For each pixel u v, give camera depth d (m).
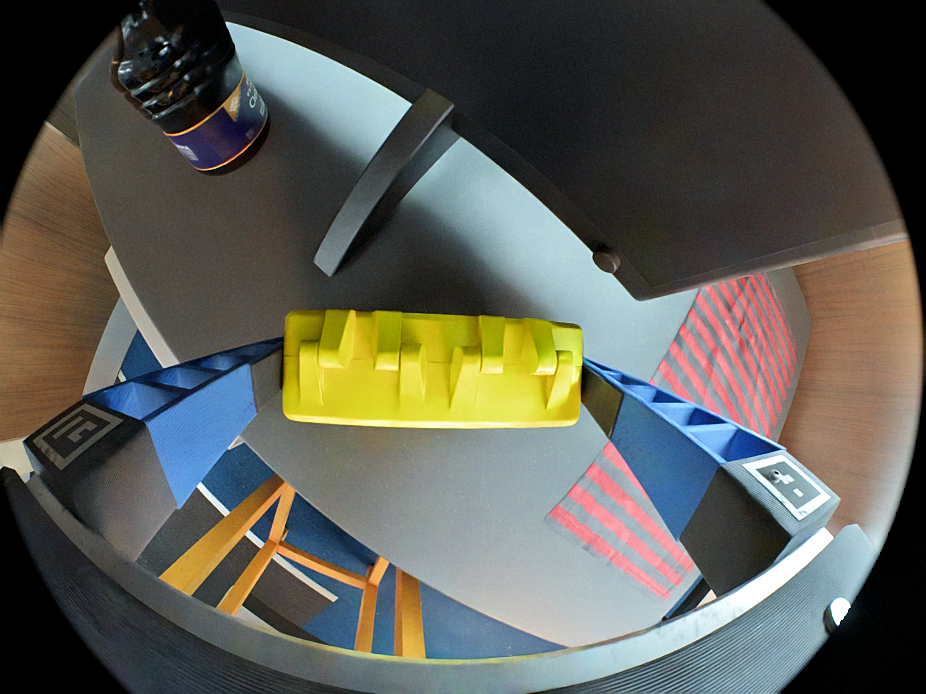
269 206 0.160
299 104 0.162
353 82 0.167
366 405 0.091
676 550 0.194
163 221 0.149
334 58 0.121
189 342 0.153
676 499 0.052
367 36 0.094
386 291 0.169
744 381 0.205
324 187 0.165
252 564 0.709
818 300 0.234
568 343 0.100
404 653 0.351
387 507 0.167
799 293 0.230
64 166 0.226
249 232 0.159
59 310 0.439
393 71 0.112
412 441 0.170
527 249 0.180
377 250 0.169
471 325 0.096
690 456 0.051
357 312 0.093
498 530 0.175
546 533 0.179
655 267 0.112
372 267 0.168
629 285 0.136
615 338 0.186
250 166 0.158
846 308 0.187
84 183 0.333
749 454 0.053
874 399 0.168
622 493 0.185
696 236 0.083
